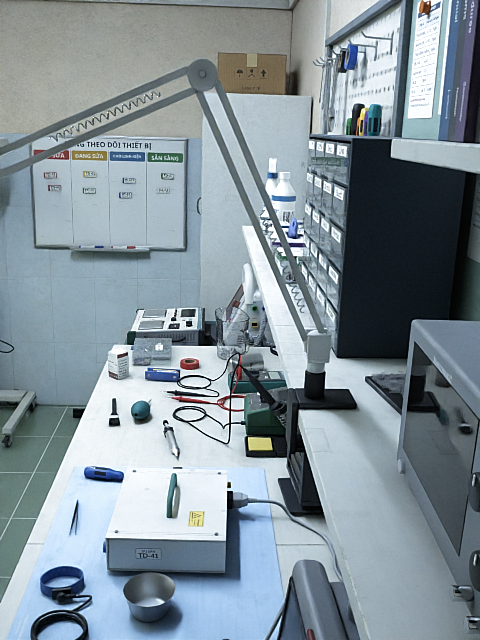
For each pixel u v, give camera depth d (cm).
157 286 389.6
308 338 80.1
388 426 77.5
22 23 346.8
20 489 312.3
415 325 61.7
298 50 325.1
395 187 93.4
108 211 374.3
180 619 107.2
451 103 56.7
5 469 329.7
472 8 51.1
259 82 310.2
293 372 93.6
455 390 50.0
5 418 386.2
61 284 386.6
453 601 45.1
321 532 131.1
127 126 363.9
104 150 365.0
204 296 294.7
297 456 141.1
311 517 137.3
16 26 347.1
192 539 115.8
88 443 165.8
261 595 113.4
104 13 347.4
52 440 361.7
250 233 213.9
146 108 72.9
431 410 55.7
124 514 122.5
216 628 105.5
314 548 127.1
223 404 191.9
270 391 179.4
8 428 348.1
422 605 48.1
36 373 401.1
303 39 307.7
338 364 97.4
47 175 366.6
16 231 376.9
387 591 49.5
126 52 353.3
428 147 52.8
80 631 103.7
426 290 97.8
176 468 139.9
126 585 108.6
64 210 373.1
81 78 355.9
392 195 93.7
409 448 62.0
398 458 66.2
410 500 62.0
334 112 187.8
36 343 395.9
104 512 136.2
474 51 51.0
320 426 76.9
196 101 362.0
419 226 95.1
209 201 283.2
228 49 355.2
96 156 365.7
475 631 41.9
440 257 96.5
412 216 94.7
